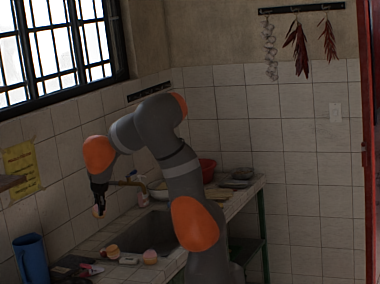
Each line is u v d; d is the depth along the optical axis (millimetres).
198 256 2120
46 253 2539
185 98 3580
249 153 3526
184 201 1982
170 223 3077
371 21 7747
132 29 3129
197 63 3471
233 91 3434
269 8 3173
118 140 2079
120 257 2554
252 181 3393
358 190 3320
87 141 2201
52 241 2575
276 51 3129
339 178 3344
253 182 3373
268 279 3708
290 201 3519
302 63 3110
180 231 1987
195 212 1972
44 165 2511
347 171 3310
